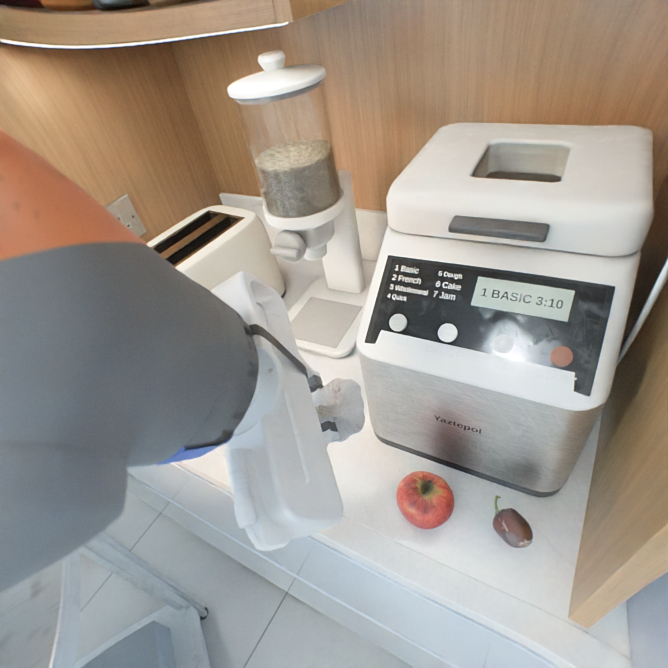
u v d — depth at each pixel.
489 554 0.472
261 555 0.944
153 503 1.343
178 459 0.209
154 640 1.033
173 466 0.715
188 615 1.165
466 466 0.516
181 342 0.172
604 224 0.357
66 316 0.119
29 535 0.108
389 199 0.451
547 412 0.386
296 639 1.203
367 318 0.465
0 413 0.104
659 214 0.542
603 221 0.357
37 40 0.523
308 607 1.262
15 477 0.103
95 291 0.129
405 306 0.444
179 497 0.940
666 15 0.499
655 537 0.259
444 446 0.507
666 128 0.548
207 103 0.888
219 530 1.001
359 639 1.180
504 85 0.602
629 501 0.326
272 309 0.340
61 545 0.122
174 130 0.894
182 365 0.173
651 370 0.374
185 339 0.175
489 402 0.414
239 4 0.365
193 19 0.396
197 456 0.222
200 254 0.693
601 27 0.518
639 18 0.505
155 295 0.160
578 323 0.376
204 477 0.630
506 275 0.408
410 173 0.461
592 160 0.421
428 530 0.503
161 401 0.166
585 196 0.371
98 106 0.744
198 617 1.187
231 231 0.737
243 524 0.225
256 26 0.372
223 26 0.386
